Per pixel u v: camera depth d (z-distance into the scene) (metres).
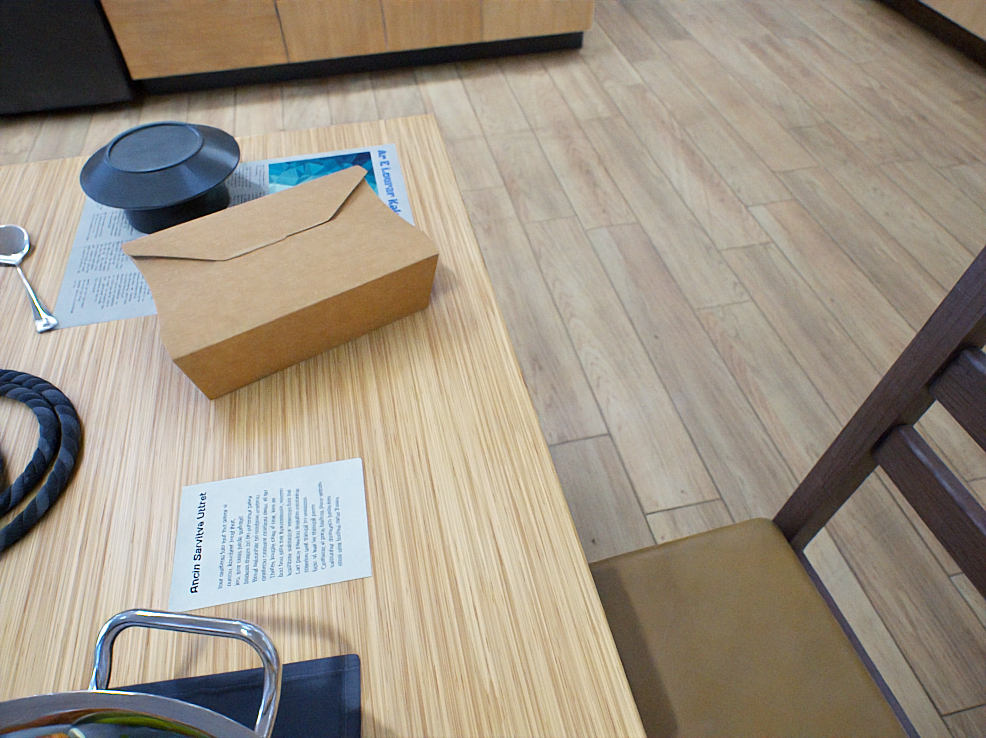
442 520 0.417
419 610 0.380
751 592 0.685
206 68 2.243
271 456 0.450
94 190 0.568
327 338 0.500
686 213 1.873
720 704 0.616
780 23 2.686
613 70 2.441
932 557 1.199
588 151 2.088
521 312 1.623
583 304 1.639
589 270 1.721
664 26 2.682
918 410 0.593
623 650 0.649
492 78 2.412
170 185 0.564
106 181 0.566
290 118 2.245
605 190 1.950
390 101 2.312
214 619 0.293
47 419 0.460
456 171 2.025
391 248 0.495
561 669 0.358
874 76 2.384
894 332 1.563
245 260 0.483
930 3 2.482
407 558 0.401
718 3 2.825
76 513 0.424
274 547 0.406
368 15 2.232
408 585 0.390
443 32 2.323
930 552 1.207
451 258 0.582
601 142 2.121
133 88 2.261
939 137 2.114
